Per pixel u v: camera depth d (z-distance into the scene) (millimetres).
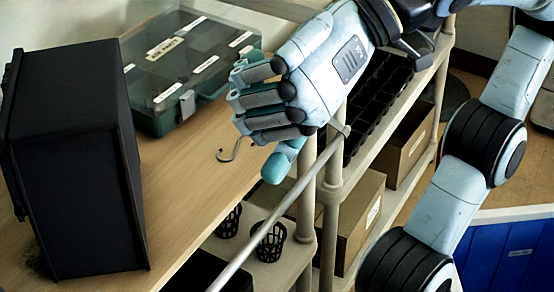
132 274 860
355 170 1582
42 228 780
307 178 1100
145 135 1094
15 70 803
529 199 2284
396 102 1799
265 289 1370
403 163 2149
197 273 1363
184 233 920
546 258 1405
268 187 2213
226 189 991
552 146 2520
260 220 1530
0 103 1175
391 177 2165
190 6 1455
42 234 787
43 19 1207
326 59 593
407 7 603
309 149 1301
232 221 1444
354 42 605
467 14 2790
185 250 895
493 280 1431
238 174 1018
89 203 772
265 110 610
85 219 786
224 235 1493
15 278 846
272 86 589
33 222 764
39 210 762
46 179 740
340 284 1885
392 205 2139
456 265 1385
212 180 1007
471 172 933
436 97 2263
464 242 1338
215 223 946
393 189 2190
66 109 737
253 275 1401
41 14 1198
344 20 601
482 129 931
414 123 2356
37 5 1180
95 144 730
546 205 1311
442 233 937
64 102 748
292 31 2203
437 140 2405
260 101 598
